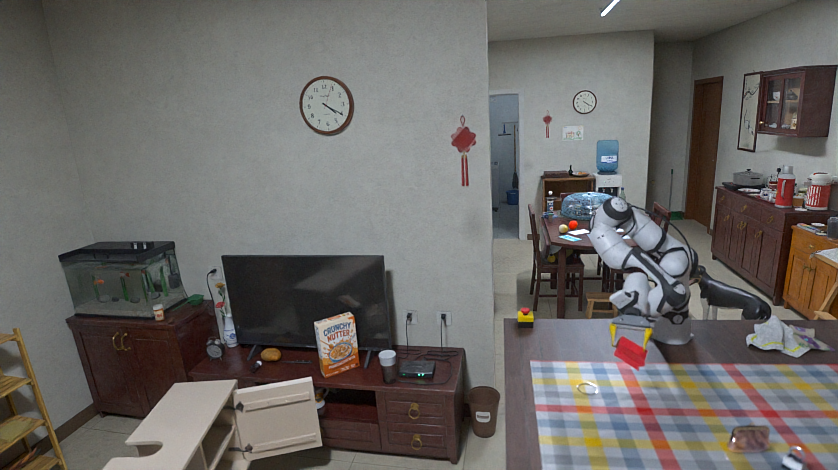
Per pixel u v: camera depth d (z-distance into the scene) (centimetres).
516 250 589.4
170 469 150.0
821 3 363.1
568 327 200.6
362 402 249.9
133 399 271.9
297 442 214.0
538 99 582.0
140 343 258.5
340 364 238.0
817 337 175.0
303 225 258.3
